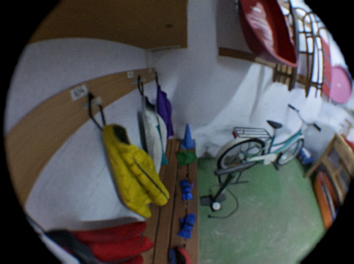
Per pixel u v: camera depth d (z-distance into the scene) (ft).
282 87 2.040
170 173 2.359
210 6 1.130
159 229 1.277
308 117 2.364
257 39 0.874
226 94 2.492
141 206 0.775
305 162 2.338
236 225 1.756
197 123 3.102
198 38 1.718
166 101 2.259
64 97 0.353
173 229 1.287
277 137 3.213
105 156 0.858
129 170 0.854
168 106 2.463
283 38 0.831
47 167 0.230
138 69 1.379
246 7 0.783
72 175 0.431
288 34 0.642
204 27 1.528
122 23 0.424
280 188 2.230
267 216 1.644
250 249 0.996
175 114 2.965
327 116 1.367
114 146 0.673
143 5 0.276
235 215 2.016
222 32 1.547
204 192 2.798
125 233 0.448
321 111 1.771
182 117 3.011
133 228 0.567
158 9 0.354
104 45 0.631
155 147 1.542
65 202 0.283
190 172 2.361
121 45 0.899
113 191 0.885
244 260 0.762
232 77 2.200
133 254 0.446
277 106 2.447
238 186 2.787
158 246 0.986
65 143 0.413
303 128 2.756
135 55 1.304
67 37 0.200
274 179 2.615
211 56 1.957
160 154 1.607
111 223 0.670
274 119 2.747
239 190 2.661
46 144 0.231
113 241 0.320
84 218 0.383
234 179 3.034
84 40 0.375
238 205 2.232
